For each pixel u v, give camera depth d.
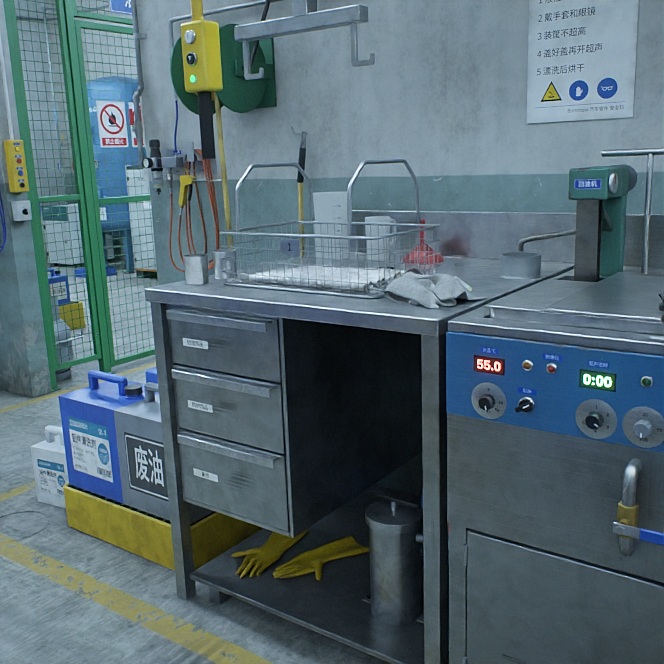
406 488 2.702
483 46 2.207
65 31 4.049
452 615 1.578
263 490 1.876
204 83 1.565
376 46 2.414
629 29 1.964
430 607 1.618
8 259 3.935
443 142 2.344
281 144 2.721
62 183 9.470
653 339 1.241
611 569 1.348
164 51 2.971
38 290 4.031
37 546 2.468
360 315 1.556
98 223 4.343
